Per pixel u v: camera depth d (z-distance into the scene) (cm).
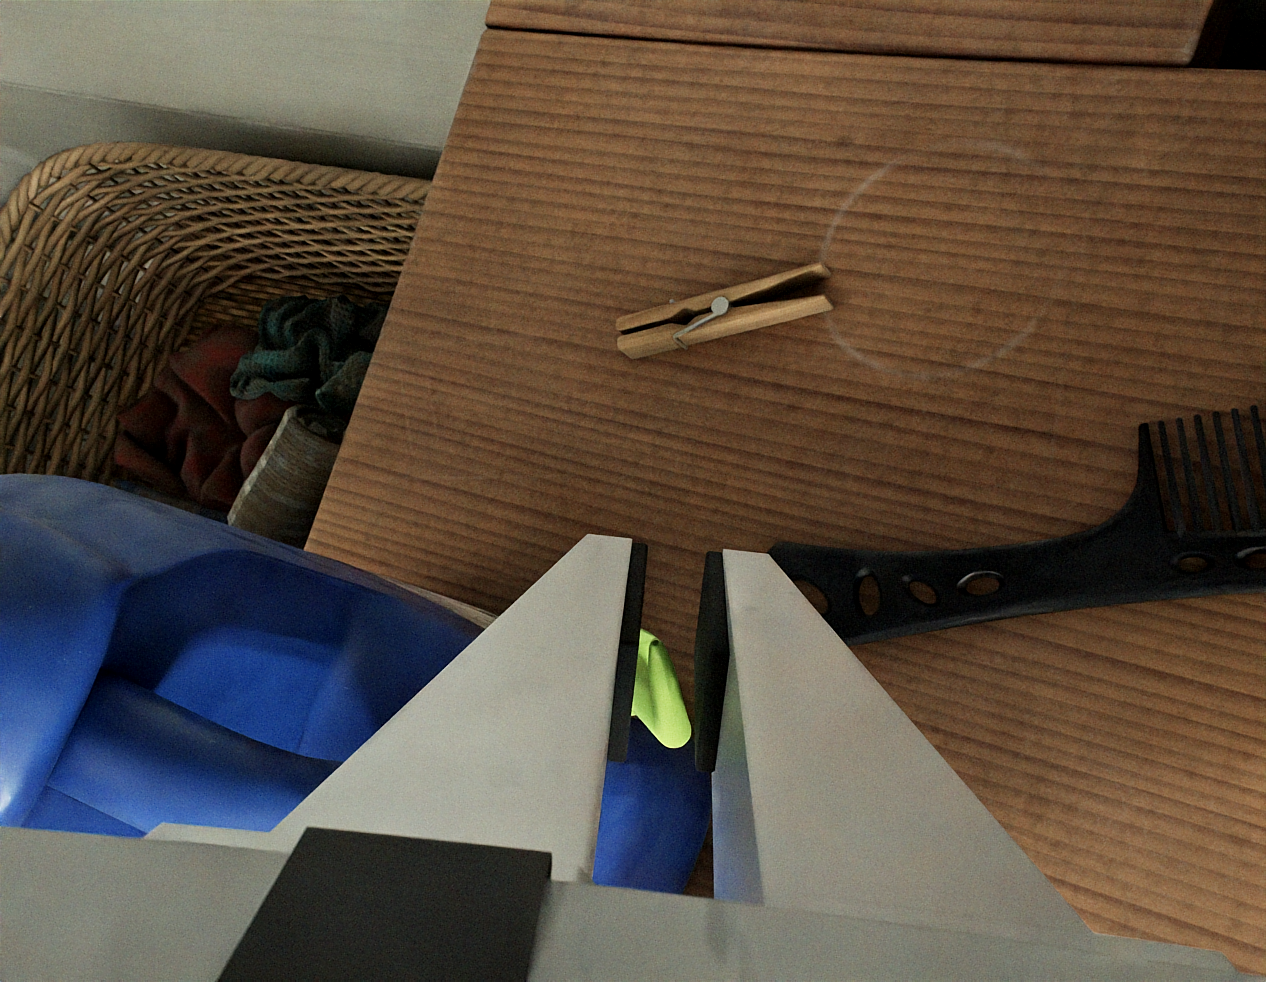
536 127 51.9
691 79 49.3
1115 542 38.6
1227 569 37.3
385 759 10.2
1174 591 37.7
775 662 13.2
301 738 33.9
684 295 47.3
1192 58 41.8
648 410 46.9
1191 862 36.7
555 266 50.0
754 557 16.8
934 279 43.5
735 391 45.6
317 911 5.8
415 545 49.9
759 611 14.7
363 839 6.4
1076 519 39.9
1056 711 38.9
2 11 99.2
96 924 5.8
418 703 11.3
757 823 9.9
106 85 107.7
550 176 51.1
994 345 42.1
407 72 83.8
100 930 5.8
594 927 6.1
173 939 5.7
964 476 41.6
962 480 41.6
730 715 13.1
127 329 118.5
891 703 12.4
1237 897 36.1
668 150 49.0
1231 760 36.8
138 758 26.6
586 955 5.9
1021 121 43.5
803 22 47.8
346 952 5.5
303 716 33.7
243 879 6.2
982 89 44.3
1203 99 41.2
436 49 79.0
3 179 155.4
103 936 5.7
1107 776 38.0
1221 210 40.2
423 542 49.7
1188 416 39.2
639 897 6.3
